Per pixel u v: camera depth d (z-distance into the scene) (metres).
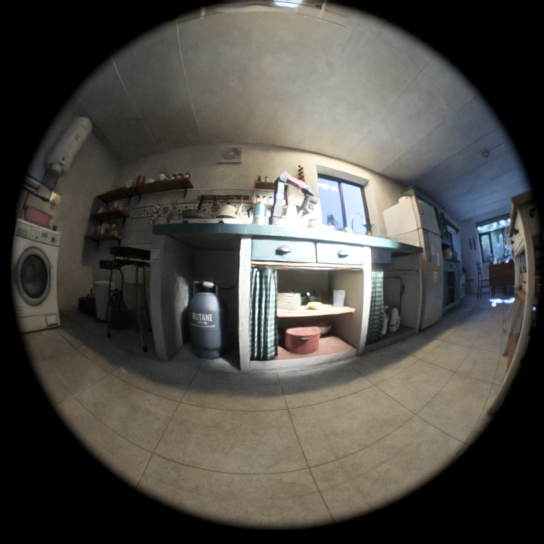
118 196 1.188
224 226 0.851
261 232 0.879
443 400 0.196
